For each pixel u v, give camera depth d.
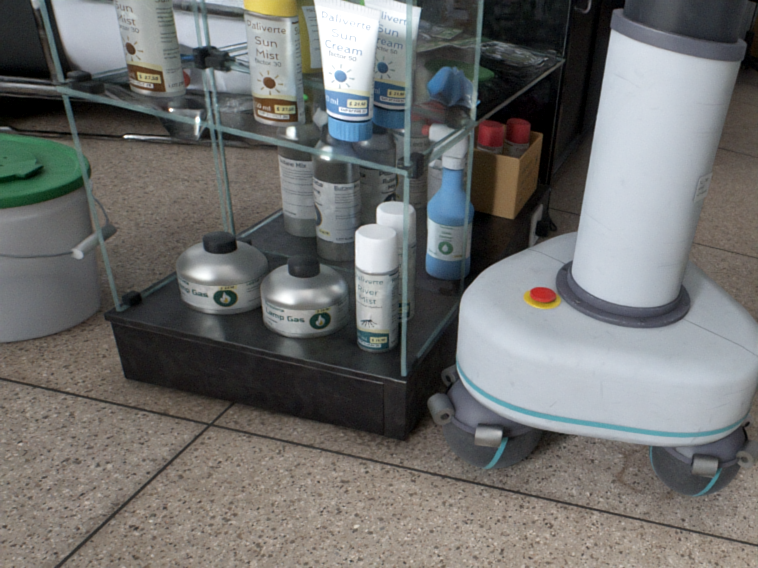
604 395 0.789
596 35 1.806
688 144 0.739
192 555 0.731
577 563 0.835
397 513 0.837
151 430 0.860
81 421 0.848
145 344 0.873
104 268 1.121
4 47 1.366
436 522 0.839
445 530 0.832
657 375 0.783
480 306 0.806
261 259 0.927
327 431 0.926
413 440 0.948
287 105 0.742
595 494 0.939
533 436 0.891
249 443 0.878
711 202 2.076
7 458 0.780
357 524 0.811
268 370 0.880
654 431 0.822
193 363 0.883
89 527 0.731
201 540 0.748
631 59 0.699
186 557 0.727
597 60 1.919
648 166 0.744
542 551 0.838
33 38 1.372
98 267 1.119
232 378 0.892
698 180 0.780
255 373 0.884
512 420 0.822
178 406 0.904
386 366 0.887
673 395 0.794
